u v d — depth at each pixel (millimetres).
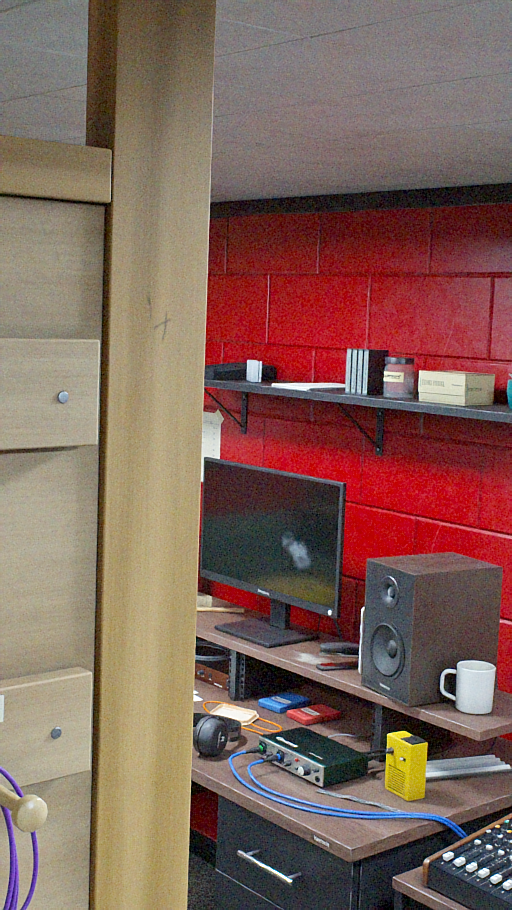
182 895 1004
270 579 3174
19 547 880
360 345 3303
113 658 934
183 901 1005
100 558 921
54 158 855
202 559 3392
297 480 3078
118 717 943
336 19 1334
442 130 2110
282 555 3134
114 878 958
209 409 3818
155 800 975
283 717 3052
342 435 3371
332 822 2437
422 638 2651
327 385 3238
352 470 3347
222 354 3756
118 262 898
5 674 884
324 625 3461
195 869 3863
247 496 3231
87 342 871
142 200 905
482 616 2727
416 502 3173
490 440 2979
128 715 949
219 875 2687
